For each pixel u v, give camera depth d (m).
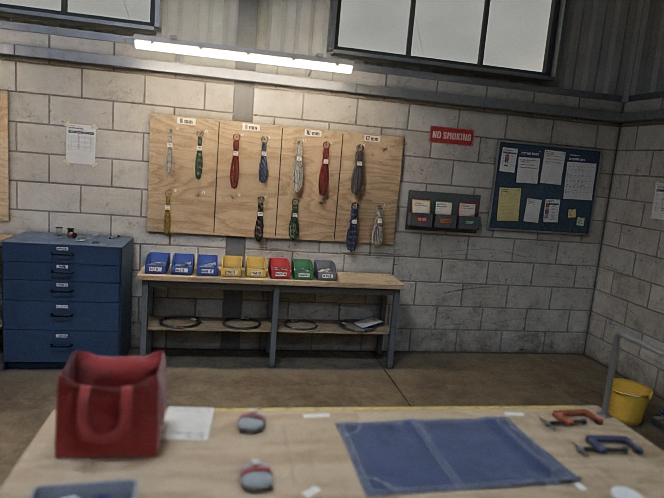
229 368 4.210
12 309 3.766
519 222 4.917
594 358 5.142
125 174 4.228
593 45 4.977
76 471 1.412
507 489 1.494
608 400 2.009
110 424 1.487
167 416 1.736
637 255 4.676
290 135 4.394
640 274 4.631
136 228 4.311
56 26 4.132
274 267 4.282
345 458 1.582
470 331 5.020
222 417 1.765
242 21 4.205
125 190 4.247
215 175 4.335
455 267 4.885
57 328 3.843
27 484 1.343
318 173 4.488
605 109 4.905
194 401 3.609
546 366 4.852
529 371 4.691
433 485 1.481
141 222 4.310
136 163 4.230
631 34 5.059
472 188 4.790
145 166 4.246
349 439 1.687
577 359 5.114
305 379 4.121
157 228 4.319
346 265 4.689
